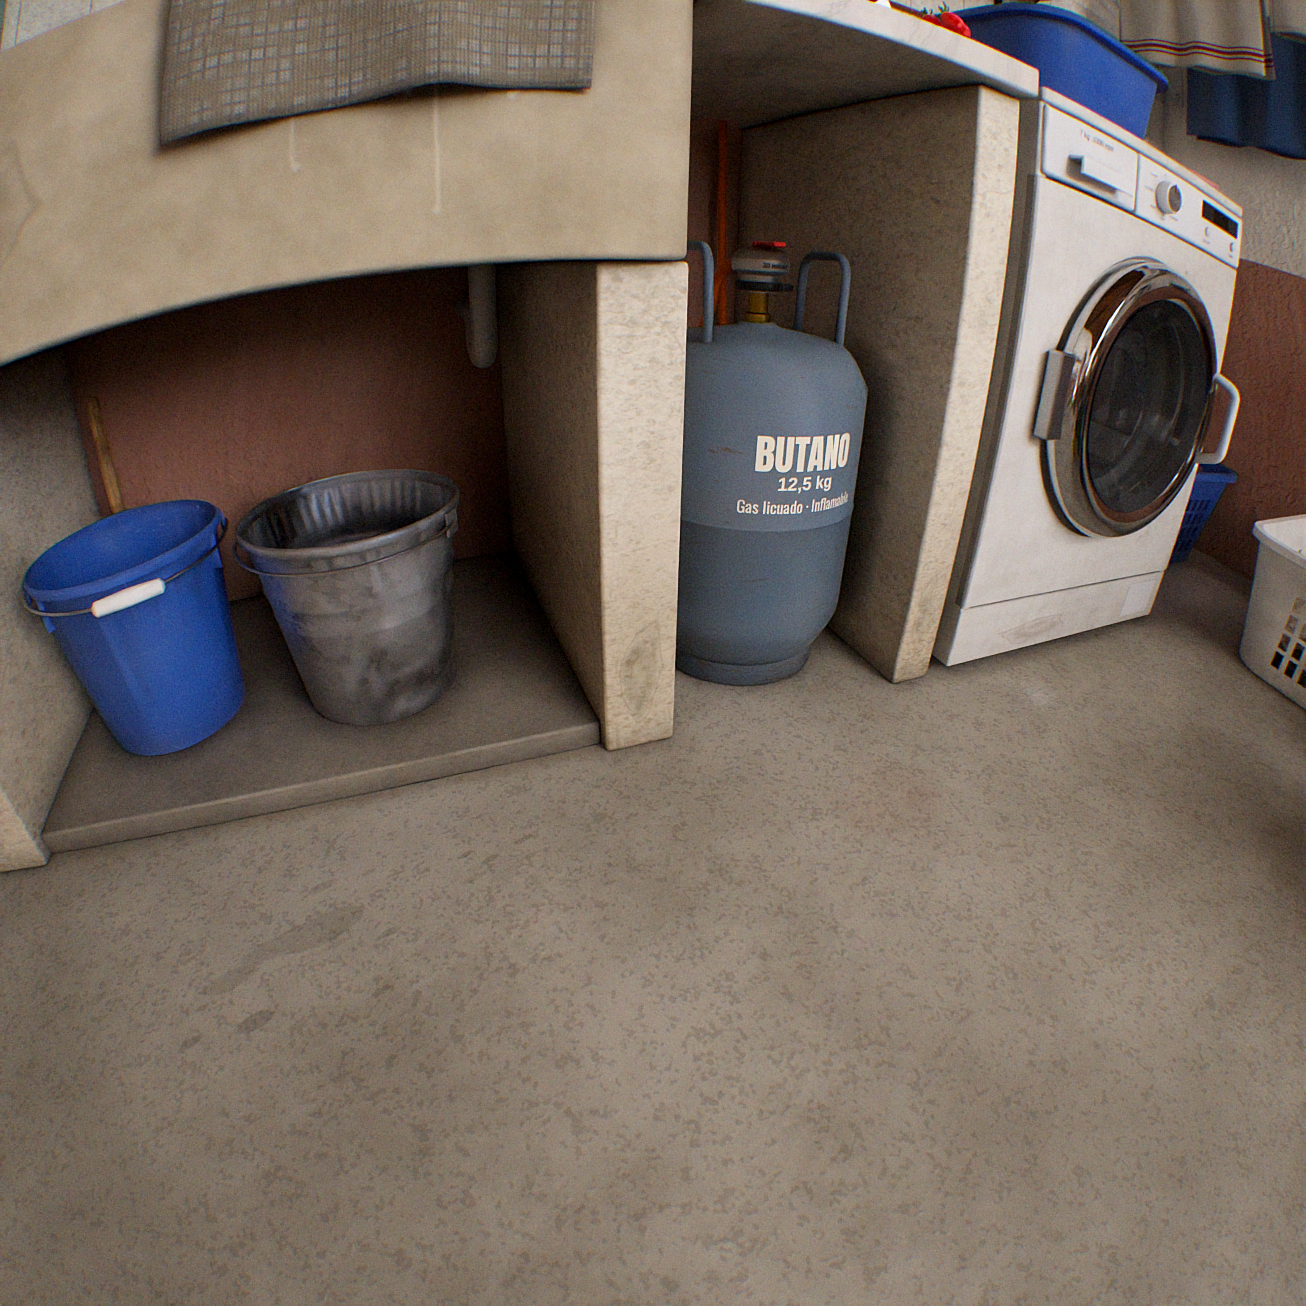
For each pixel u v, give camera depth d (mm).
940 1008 557
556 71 408
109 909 589
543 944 618
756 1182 433
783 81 670
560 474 810
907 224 730
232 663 819
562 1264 375
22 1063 409
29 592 586
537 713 861
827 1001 569
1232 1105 419
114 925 573
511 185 458
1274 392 1244
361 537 913
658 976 593
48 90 241
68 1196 319
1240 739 882
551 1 368
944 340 737
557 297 683
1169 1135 414
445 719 845
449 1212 401
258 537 774
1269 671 1012
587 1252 384
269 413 984
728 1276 370
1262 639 1013
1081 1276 328
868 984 583
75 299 361
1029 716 932
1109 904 642
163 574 655
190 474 976
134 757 750
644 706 835
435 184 437
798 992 578
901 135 680
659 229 520
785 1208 414
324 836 715
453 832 733
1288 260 1052
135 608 640
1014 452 828
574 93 429
